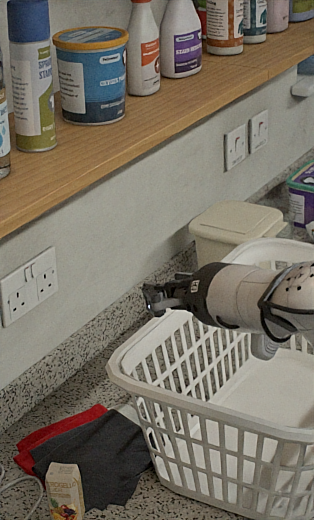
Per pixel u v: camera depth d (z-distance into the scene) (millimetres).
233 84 1604
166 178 1979
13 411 1659
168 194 2001
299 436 1262
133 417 1660
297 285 950
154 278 1991
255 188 2366
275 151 2425
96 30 1442
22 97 1307
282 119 2422
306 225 2252
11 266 1597
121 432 1598
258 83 1658
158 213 1982
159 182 1958
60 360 1754
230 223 1958
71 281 1761
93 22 1644
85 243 1774
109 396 1737
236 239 1903
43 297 1675
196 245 1985
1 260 1571
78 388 1761
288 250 1766
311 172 2348
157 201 1968
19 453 1573
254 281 1049
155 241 1996
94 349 1847
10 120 1467
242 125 2208
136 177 1878
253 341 1136
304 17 2006
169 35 1602
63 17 1569
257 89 2261
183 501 1479
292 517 1400
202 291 1119
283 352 1818
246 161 2290
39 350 1718
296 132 2518
